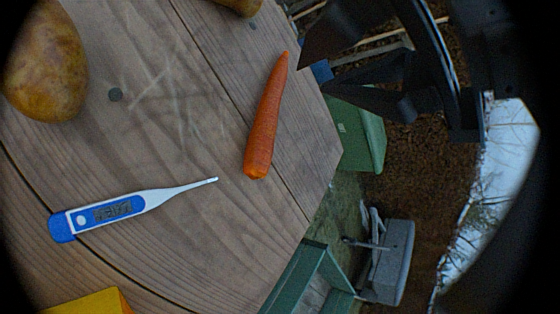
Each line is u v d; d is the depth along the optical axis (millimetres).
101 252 89
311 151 275
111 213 93
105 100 97
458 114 71
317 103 296
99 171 95
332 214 1956
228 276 164
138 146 116
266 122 178
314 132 284
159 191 118
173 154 136
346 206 2253
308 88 278
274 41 226
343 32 65
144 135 119
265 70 212
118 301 77
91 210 82
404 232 2125
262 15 211
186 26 140
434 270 2961
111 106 101
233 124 178
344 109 1340
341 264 2201
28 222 53
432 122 1569
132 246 107
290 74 247
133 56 109
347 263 2367
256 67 202
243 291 176
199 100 153
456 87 77
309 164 270
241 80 186
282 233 224
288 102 240
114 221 93
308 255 774
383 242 2208
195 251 143
